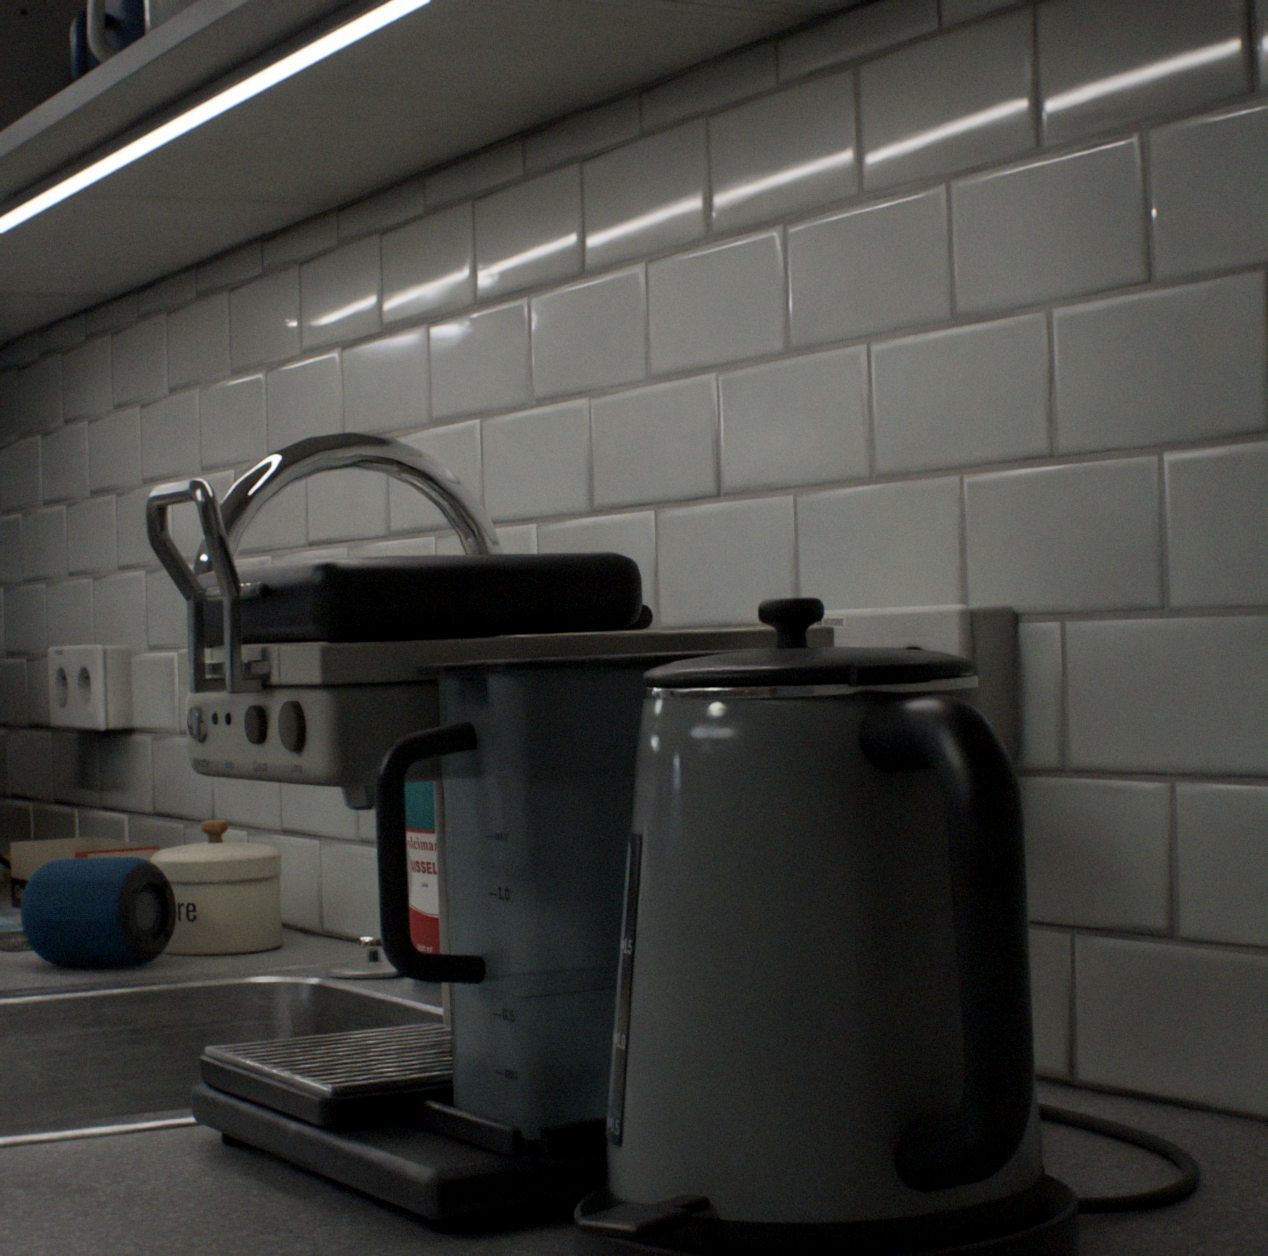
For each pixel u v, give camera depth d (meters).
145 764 2.389
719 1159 0.861
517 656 1.104
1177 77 1.164
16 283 2.293
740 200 1.487
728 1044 0.863
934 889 0.869
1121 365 1.208
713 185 1.510
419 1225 1.009
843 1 1.371
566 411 1.673
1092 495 1.231
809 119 1.424
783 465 1.459
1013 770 0.811
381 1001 1.673
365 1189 1.029
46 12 1.828
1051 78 1.242
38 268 2.210
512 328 1.735
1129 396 1.204
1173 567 1.183
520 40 1.439
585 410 1.652
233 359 2.166
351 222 1.951
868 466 1.390
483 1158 1.001
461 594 1.093
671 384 1.560
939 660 0.889
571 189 1.657
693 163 1.529
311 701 1.068
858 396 1.394
